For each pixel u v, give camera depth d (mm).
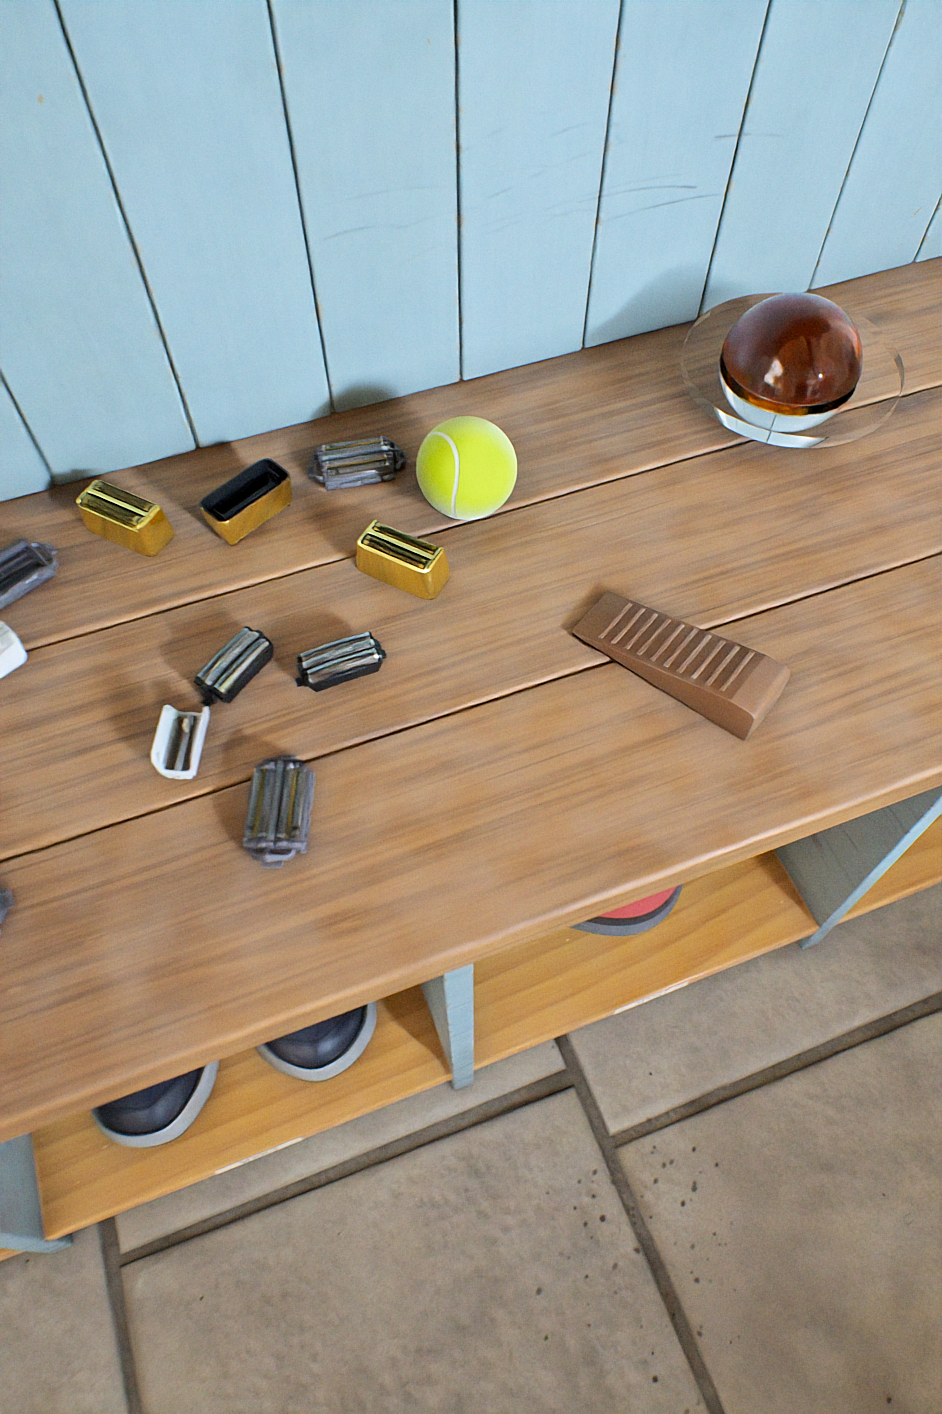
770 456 684
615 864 522
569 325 718
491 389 722
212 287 592
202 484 672
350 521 653
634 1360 786
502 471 610
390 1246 830
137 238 552
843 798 542
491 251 643
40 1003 484
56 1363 787
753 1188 853
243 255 583
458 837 531
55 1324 801
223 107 513
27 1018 480
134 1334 799
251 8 481
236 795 545
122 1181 800
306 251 599
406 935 502
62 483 668
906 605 614
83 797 545
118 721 571
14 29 454
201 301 597
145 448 670
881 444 690
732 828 533
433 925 505
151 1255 830
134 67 483
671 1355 788
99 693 582
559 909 509
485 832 532
